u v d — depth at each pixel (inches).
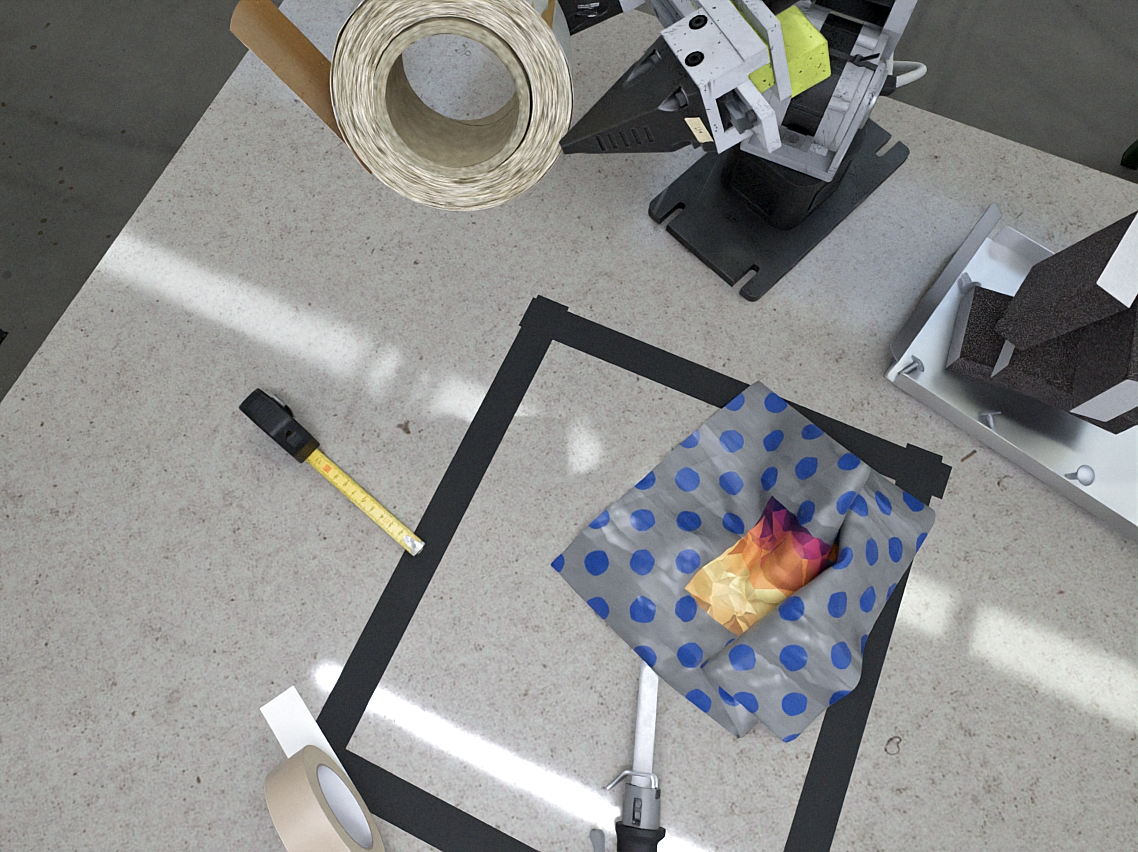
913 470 25.97
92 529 25.79
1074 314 22.32
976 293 26.58
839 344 27.35
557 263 28.44
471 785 23.34
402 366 27.34
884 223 28.73
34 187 70.79
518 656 24.41
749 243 28.10
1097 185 29.07
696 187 28.82
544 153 15.87
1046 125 71.20
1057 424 26.33
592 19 17.02
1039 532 25.32
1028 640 24.34
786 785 23.22
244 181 29.65
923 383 26.83
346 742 23.73
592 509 25.75
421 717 23.93
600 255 28.51
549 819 23.04
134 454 26.53
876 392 26.81
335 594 25.06
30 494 26.17
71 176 71.08
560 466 26.20
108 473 26.35
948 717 23.71
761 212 28.16
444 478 26.12
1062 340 24.92
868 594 23.62
